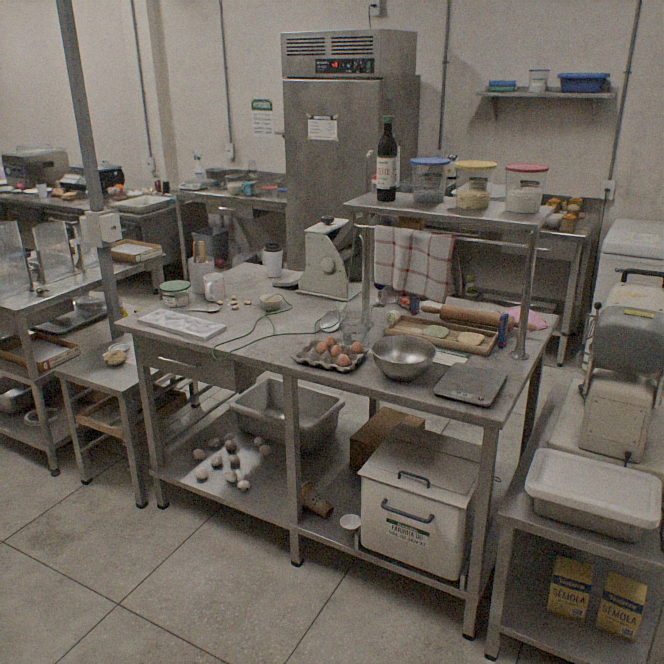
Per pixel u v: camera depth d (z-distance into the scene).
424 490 1.919
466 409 1.702
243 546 2.468
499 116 4.099
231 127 5.177
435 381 1.852
